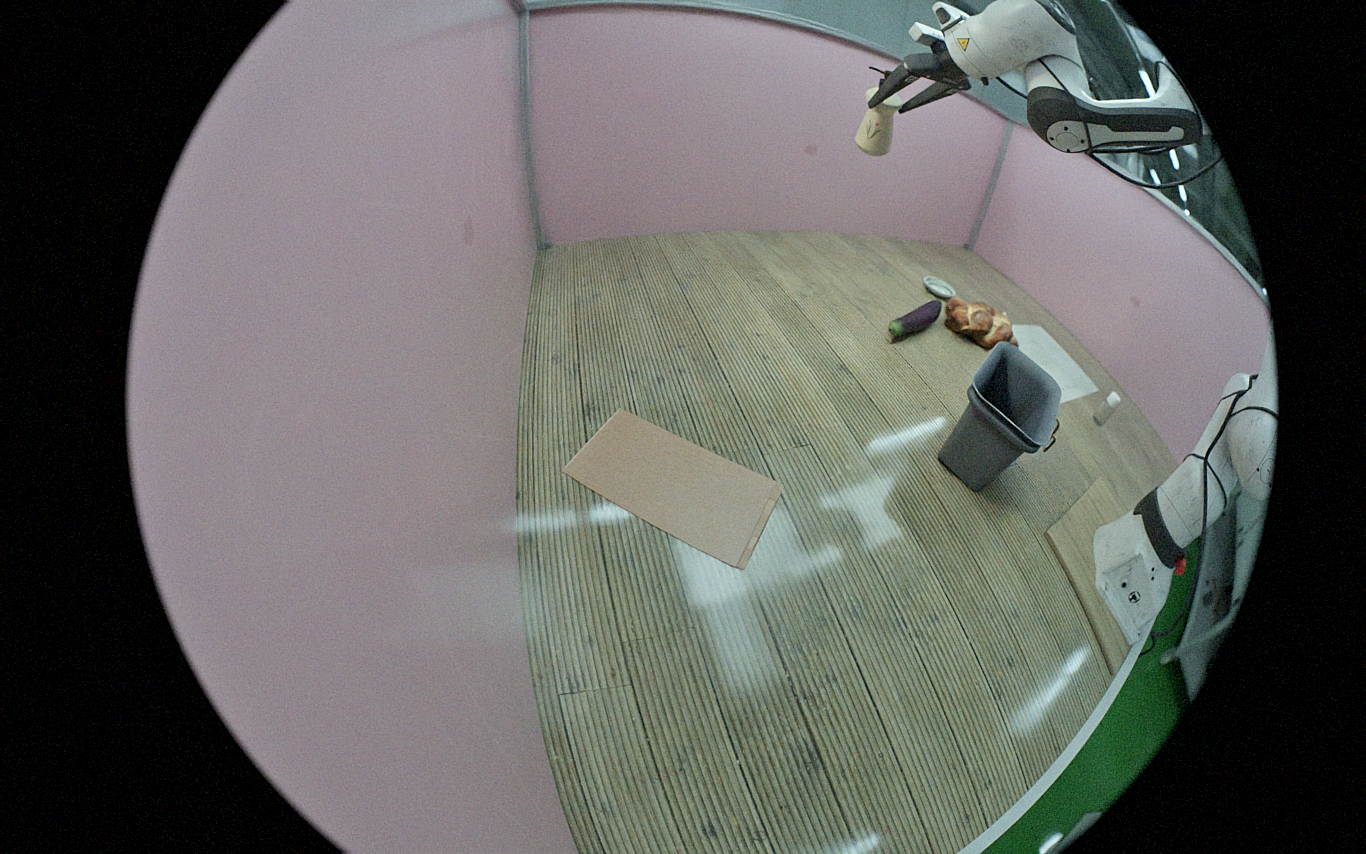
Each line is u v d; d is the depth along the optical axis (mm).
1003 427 354
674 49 599
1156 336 545
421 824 52
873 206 1035
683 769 221
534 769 180
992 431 379
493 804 107
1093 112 164
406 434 180
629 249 860
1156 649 580
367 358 145
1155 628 664
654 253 849
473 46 249
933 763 205
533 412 490
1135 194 480
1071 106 182
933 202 1065
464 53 230
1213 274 277
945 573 358
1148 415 603
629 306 681
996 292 959
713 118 748
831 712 260
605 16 501
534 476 421
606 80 618
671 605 334
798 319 691
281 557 63
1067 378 672
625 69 610
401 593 134
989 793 158
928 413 542
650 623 319
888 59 672
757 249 908
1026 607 313
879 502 427
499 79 389
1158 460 489
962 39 240
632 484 425
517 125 569
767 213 979
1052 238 864
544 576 340
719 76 670
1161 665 498
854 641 310
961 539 389
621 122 702
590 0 455
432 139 208
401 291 185
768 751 235
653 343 609
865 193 994
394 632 115
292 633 55
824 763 223
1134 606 237
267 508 63
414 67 145
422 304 218
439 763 93
